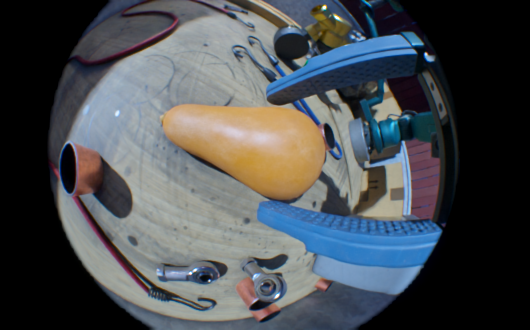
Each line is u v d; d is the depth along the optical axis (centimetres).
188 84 9.3
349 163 24.0
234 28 14.6
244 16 18.0
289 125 5.7
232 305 5.5
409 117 11.0
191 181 8.3
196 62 10.0
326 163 18.5
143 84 6.9
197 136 5.9
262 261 9.4
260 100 13.4
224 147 5.9
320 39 13.0
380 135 19.9
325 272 10.0
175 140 6.2
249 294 5.4
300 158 5.3
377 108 32.2
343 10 16.1
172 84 8.5
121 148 5.5
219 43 12.1
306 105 17.3
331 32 10.1
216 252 7.7
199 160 8.9
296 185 5.6
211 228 8.1
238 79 12.4
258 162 5.6
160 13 6.6
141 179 6.2
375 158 51.3
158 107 7.7
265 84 14.4
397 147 32.7
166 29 8.0
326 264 10.9
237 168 6.1
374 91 34.1
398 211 13.7
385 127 18.6
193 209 7.8
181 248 6.3
